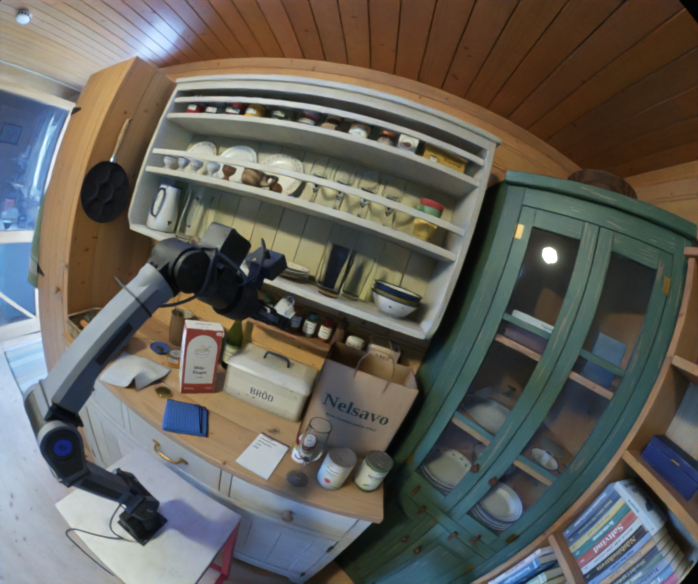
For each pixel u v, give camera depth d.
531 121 0.625
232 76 0.612
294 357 0.968
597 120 0.392
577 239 0.443
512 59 0.405
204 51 0.709
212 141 0.869
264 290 0.944
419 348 0.905
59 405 0.134
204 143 0.864
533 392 0.484
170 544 0.266
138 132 0.648
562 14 0.156
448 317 0.802
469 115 0.751
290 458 0.609
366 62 0.698
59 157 0.515
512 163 0.758
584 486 0.293
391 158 0.669
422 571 0.515
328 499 0.503
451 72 0.596
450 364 0.682
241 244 0.361
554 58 0.305
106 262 0.749
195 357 0.671
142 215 0.806
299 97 0.698
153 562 0.202
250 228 0.901
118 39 0.457
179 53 0.701
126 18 0.337
